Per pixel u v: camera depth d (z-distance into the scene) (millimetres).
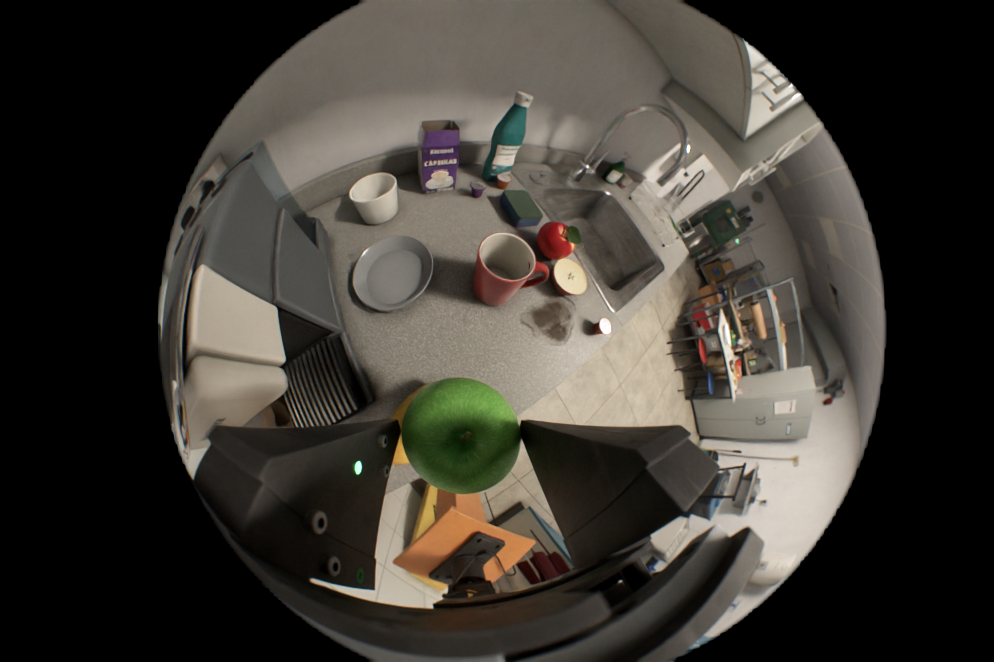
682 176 991
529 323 323
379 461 55
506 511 932
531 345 315
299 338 130
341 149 158
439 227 303
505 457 86
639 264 665
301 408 129
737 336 1514
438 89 158
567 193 508
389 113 157
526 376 299
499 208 365
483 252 249
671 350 2018
